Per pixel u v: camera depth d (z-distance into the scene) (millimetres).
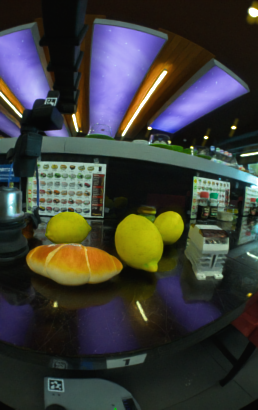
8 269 139
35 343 54
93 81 1783
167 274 189
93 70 1510
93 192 545
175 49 1150
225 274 170
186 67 1474
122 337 80
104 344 71
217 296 124
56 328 77
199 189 671
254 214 743
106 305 121
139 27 766
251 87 1331
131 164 584
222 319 89
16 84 1424
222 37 665
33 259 141
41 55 1020
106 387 167
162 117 2950
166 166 625
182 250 282
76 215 269
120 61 1336
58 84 190
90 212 548
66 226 239
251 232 394
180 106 2356
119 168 573
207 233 195
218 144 4556
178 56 1277
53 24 59
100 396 122
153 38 882
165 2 396
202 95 1831
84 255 151
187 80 1789
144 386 217
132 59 1288
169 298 134
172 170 634
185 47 1069
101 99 2356
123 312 112
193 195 663
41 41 78
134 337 80
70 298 123
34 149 244
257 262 183
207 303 116
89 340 73
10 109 2471
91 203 547
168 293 144
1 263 146
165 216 304
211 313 98
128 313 111
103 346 68
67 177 516
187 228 478
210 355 330
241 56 823
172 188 640
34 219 293
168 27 785
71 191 524
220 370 206
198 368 269
